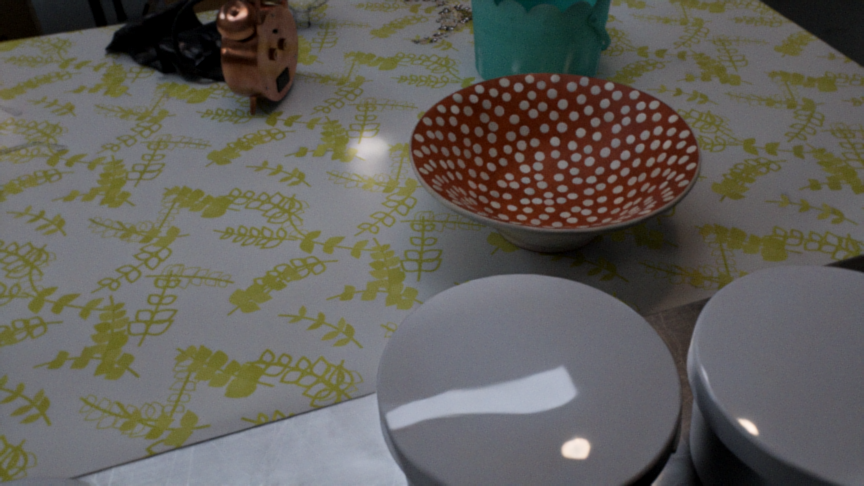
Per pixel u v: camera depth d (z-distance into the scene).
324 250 0.801
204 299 0.751
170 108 1.028
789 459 0.280
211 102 1.037
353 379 0.671
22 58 1.151
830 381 0.303
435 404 0.302
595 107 0.855
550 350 0.320
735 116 0.975
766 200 0.844
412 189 0.877
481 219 0.681
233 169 0.917
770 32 1.147
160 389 0.668
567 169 0.849
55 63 1.136
